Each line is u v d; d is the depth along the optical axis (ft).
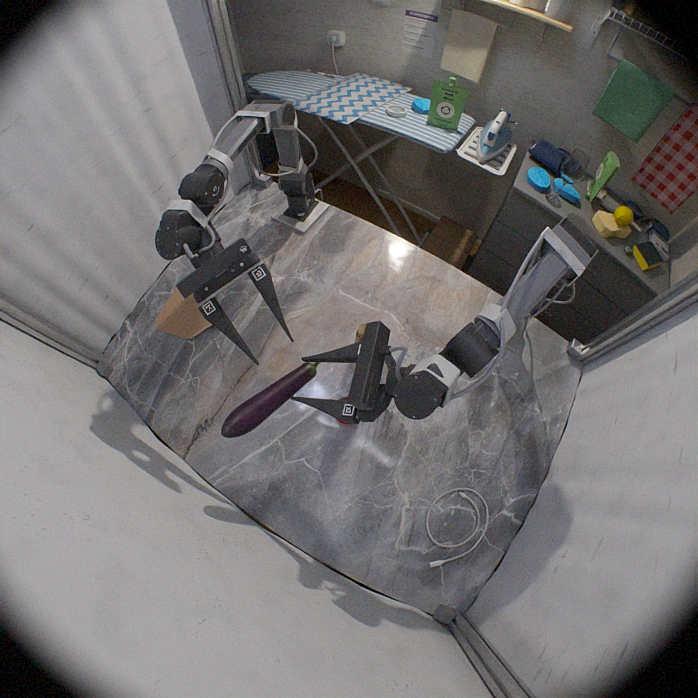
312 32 3.561
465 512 2.143
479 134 3.343
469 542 2.047
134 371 2.567
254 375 2.561
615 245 2.721
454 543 2.053
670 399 1.196
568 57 2.115
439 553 2.028
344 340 2.662
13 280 1.416
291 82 3.769
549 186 3.003
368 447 2.356
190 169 2.501
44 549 0.512
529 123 3.232
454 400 2.473
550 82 2.526
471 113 3.678
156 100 1.697
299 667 0.728
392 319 2.725
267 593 1.184
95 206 1.815
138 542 0.915
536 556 1.607
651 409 1.336
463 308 2.761
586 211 2.891
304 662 0.770
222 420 2.427
